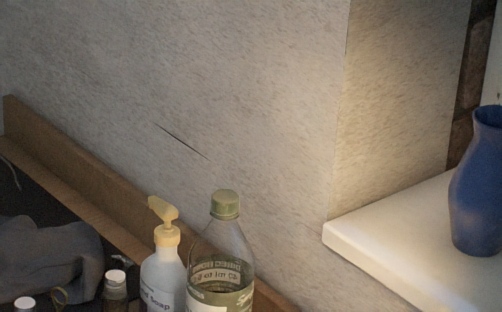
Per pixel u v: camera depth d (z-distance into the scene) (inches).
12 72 84.42
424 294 59.63
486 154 59.58
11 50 83.69
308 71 62.15
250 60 65.36
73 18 77.18
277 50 63.55
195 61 68.78
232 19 65.48
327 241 63.89
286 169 65.44
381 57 61.71
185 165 72.19
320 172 63.54
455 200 60.88
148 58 72.13
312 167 63.88
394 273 60.82
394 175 66.14
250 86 65.91
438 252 62.27
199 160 71.02
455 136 68.56
